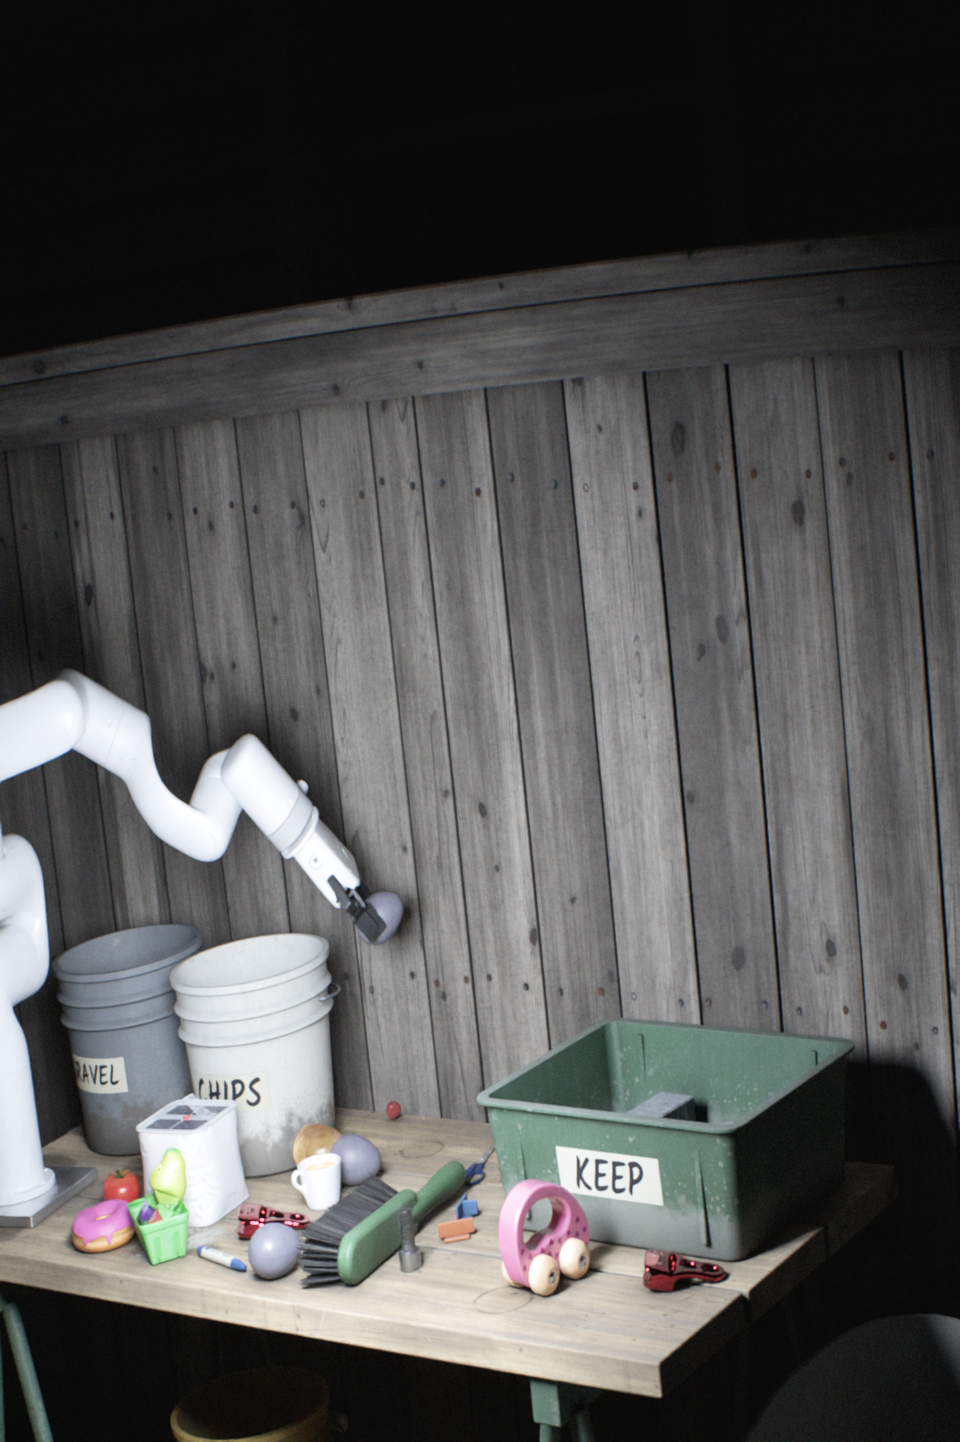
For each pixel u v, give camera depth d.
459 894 4.084
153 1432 4.826
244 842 4.338
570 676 3.858
